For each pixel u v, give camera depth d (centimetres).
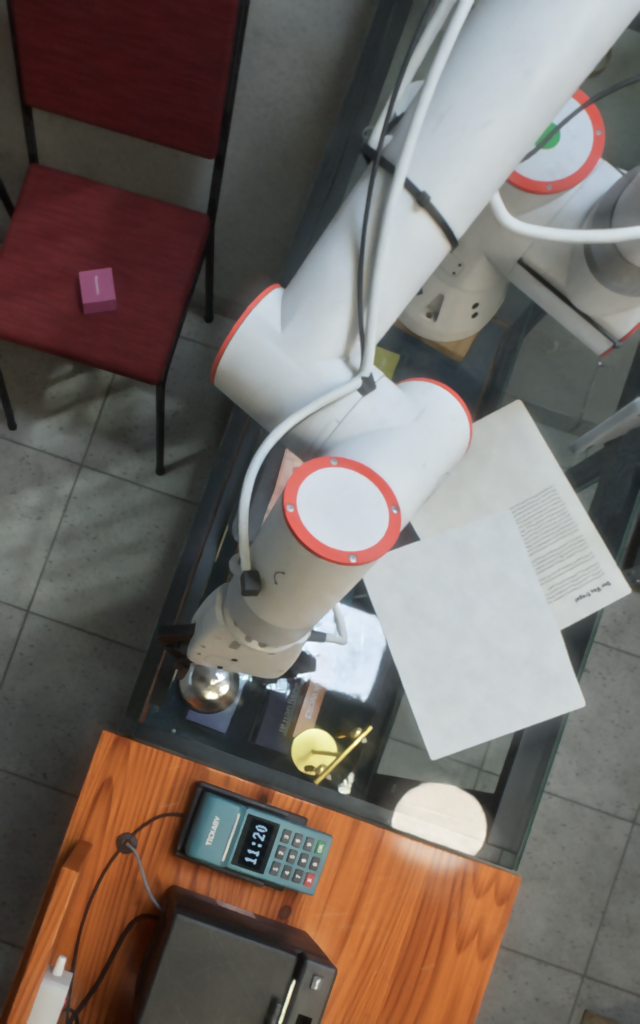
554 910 175.5
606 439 81.3
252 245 154.0
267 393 45.8
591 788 176.7
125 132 124.4
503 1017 174.6
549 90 35.4
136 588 179.1
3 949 175.7
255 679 69.2
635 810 176.4
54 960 81.8
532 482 83.6
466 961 81.6
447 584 83.2
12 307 135.5
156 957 69.9
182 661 65.1
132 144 138.4
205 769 82.5
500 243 67.6
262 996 67.7
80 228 136.1
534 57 34.4
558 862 176.0
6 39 125.3
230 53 107.6
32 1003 64.9
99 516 179.9
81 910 82.0
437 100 36.6
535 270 67.2
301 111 119.5
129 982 81.6
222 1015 67.7
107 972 81.7
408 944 81.7
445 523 83.5
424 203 38.1
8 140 148.4
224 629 54.7
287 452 83.4
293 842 78.0
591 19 33.5
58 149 146.1
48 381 181.3
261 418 47.9
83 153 144.9
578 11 33.3
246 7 102.0
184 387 181.1
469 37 35.5
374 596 83.2
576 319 68.3
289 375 44.5
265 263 158.1
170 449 180.5
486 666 82.7
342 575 40.7
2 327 135.6
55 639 178.7
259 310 44.1
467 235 69.4
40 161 151.2
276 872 77.7
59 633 178.8
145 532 179.7
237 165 134.8
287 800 82.4
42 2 107.9
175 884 82.0
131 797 82.5
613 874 175.8
